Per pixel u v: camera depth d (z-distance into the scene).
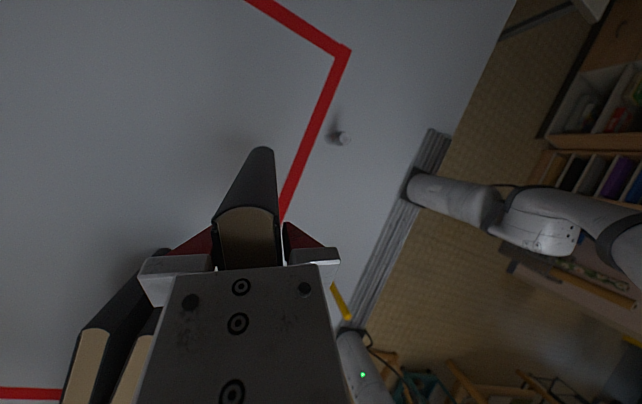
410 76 0.582
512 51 1.729
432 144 0.636
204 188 0.506
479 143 1.837
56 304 0.476
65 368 0.509
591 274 1.604
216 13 0.442
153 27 0.421
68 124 0.418
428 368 2.292
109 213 0.466
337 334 0.670
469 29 0.598
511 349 2.634
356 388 0.539
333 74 0.528
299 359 0.074
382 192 0.635
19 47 0.379
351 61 0.533
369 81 0.555
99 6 0.394
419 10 0.550
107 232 0.473
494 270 2.238
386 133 0.598
